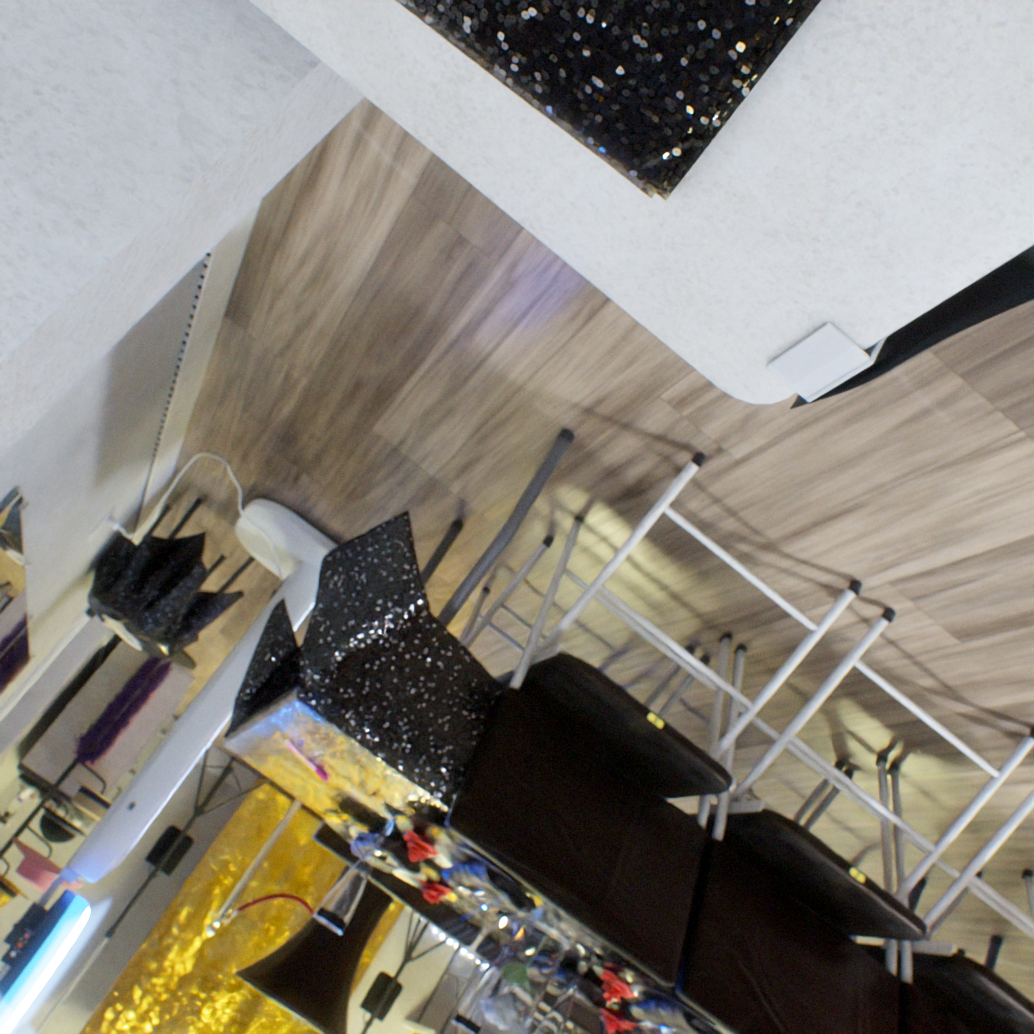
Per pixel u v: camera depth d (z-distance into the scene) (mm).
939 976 1980
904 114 418
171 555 3397
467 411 2182
